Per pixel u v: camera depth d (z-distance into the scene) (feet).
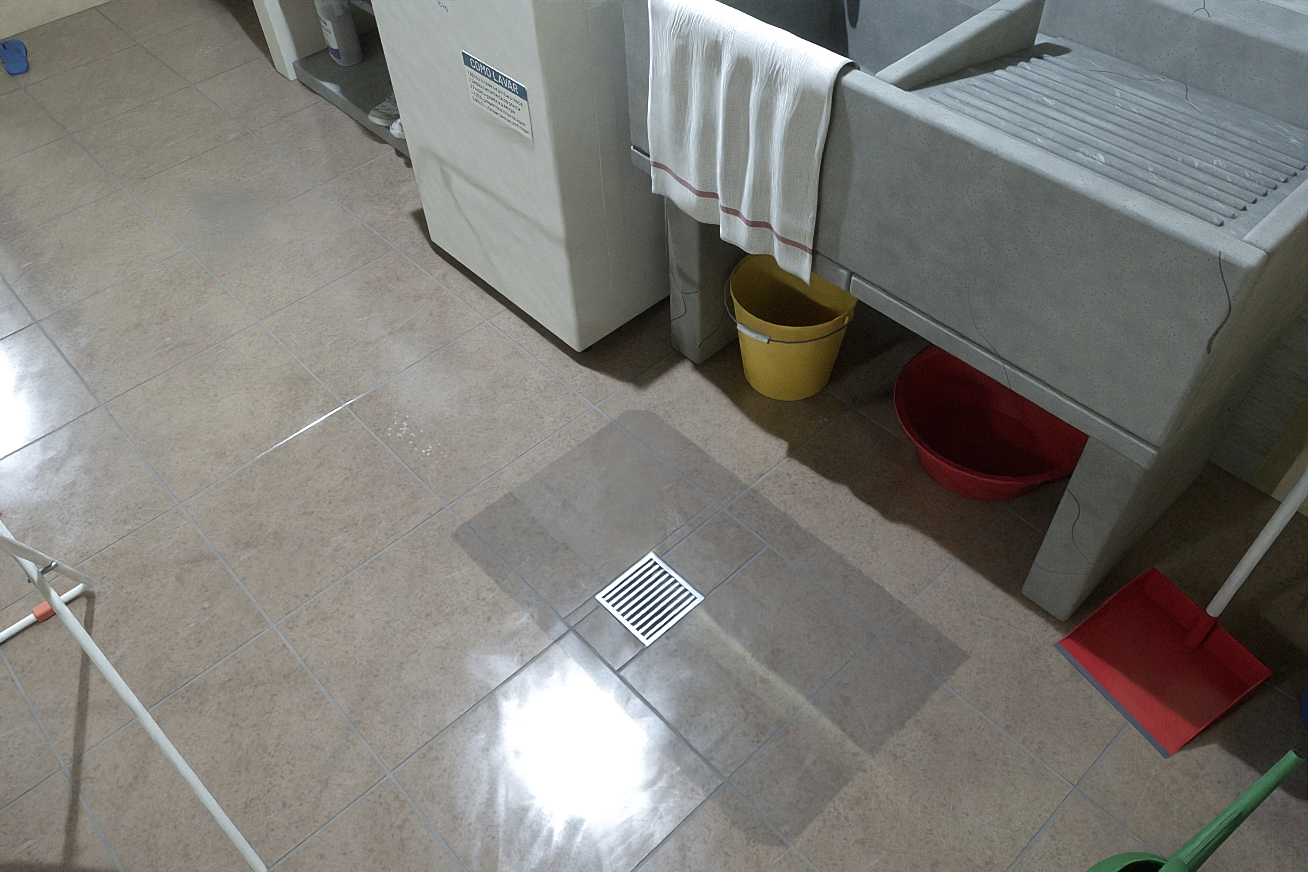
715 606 6.144
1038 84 4.945
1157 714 5.567
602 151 6.474
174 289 8.361
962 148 4.362
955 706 5.658
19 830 5.388
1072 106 4.761
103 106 10.371
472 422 7.237
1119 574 6.190
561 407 7.303
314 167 9.482
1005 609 6.058
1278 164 4.445
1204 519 6.438
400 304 8.127
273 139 9.832
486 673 5.903
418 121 7.379
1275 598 6.038
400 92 7.341
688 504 6.670
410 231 8.767
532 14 5.550
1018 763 5.427
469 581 6.335
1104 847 5.121
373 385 7.525
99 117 10.229
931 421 7.065
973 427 7.013
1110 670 5.753
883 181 4.810
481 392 7.434
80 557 6.571
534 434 7.138
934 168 4.536
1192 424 4.682
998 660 5.836
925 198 4.672
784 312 7.496
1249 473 6.562
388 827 5.325
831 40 6.746
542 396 7.384
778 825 5.253
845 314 6.629
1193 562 6.227
